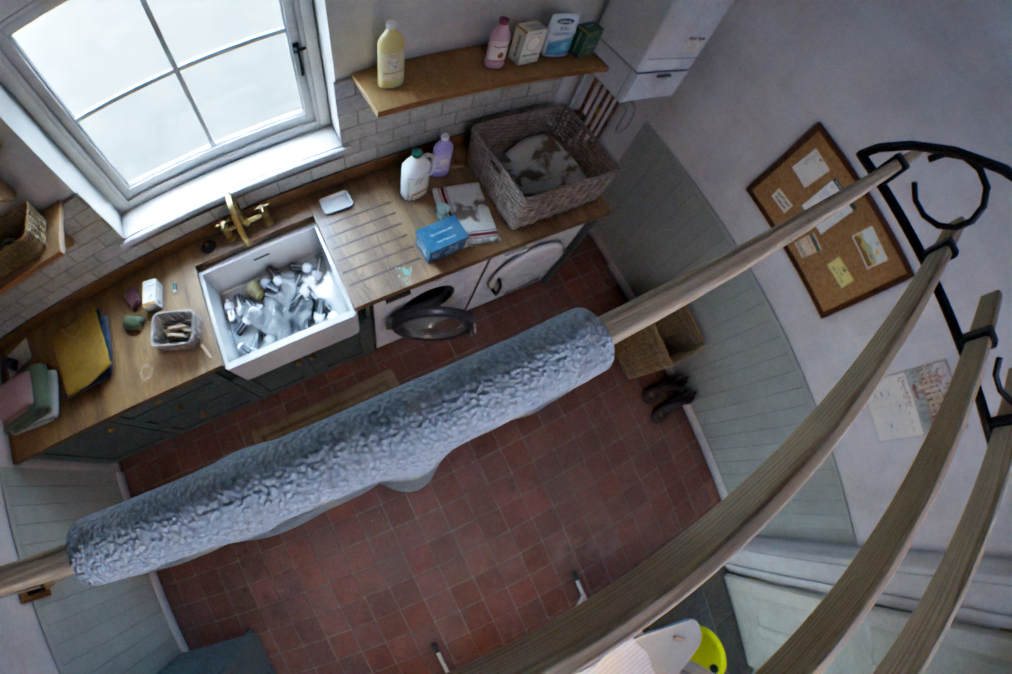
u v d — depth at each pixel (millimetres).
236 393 1982
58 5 653
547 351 140
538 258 1983
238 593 2078
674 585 122
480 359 143
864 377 147
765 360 1620
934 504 750
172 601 2046
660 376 2434
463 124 1672
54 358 1510
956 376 167
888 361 146
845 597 124
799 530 1559
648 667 1202
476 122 1688
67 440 1448
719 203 1579
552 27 1128
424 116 1538
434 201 1705
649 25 1065
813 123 937
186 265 1624
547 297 2574
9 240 994
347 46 1101
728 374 1909
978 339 166
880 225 824
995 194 389
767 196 1291
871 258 905
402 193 1683
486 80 1201
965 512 136
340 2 938
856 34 599
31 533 1316
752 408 1789
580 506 2224
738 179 1412
